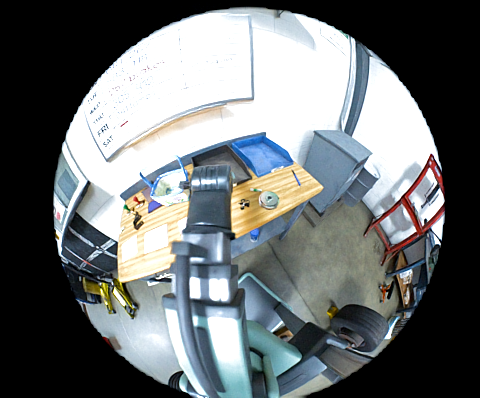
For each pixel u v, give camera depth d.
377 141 0.868
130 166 0.462
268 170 0.585
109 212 0.504
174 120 0.455
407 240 0.493
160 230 0.428
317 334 0.165
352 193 1.354
